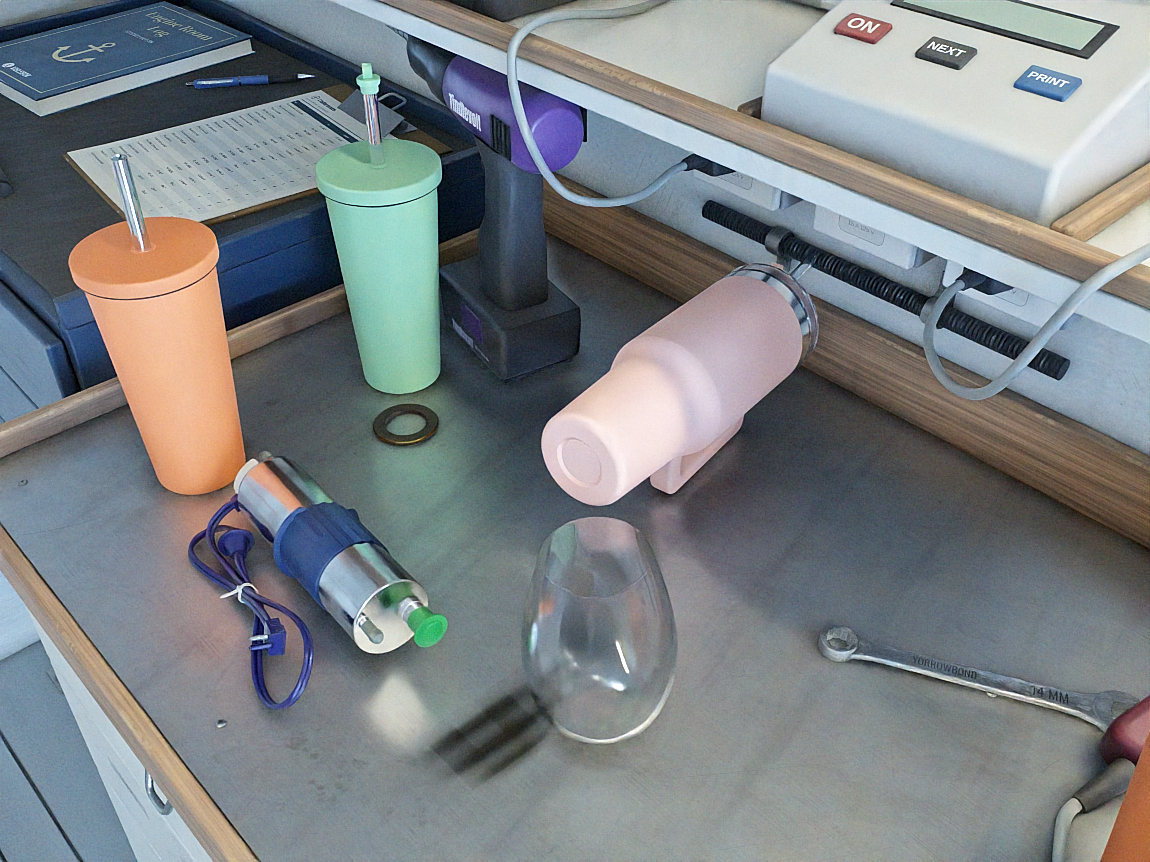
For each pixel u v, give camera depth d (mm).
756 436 861
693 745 638
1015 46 553
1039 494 808
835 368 907
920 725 649
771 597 729
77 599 727
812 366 925
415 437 853
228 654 691
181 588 735
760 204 859
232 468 811
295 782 619
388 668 682
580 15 734
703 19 771
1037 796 612
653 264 1019
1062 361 751
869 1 605
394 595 659
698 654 691
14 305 940
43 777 1673
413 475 825
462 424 873
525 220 856
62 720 1755
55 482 819
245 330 938
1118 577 743
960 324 794
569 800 610
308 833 595
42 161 1122
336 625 710
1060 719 653
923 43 572
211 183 1071
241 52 1350
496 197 847
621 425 676
